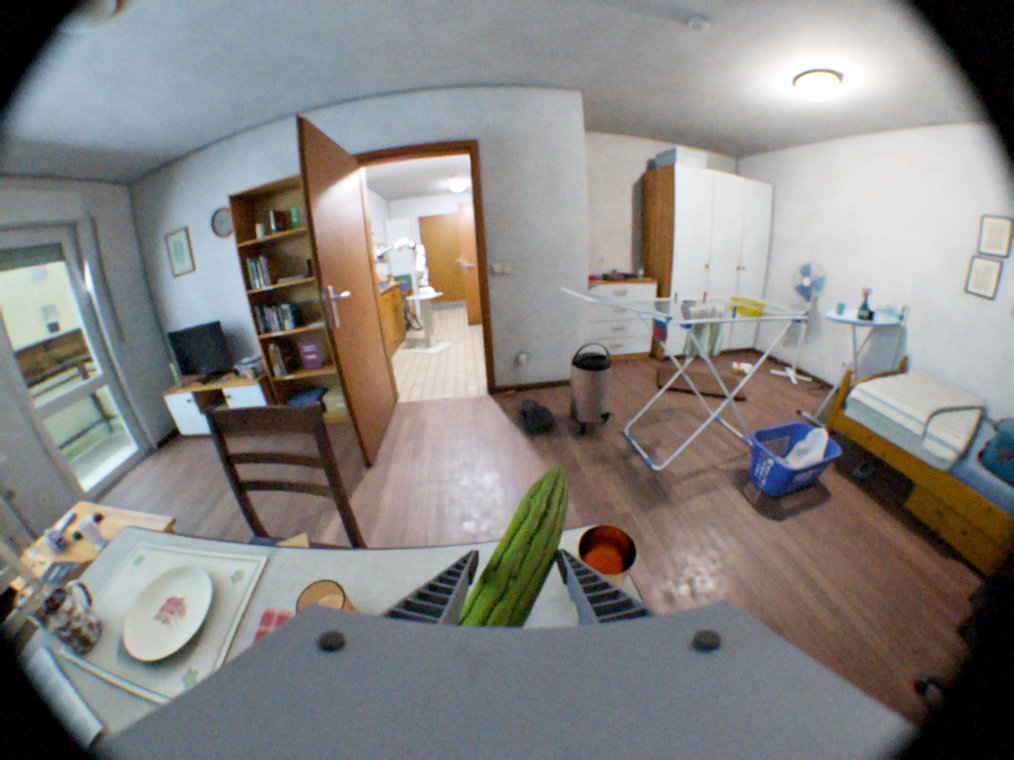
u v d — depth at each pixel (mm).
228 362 2066
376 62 1243
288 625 51
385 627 58
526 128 1847
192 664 219
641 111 2003
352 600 372
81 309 1207
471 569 142
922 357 1163
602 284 2785
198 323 2068
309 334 2246
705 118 1907
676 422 1987
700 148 2665
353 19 851
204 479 1585
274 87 1193
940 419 723
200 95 965
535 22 1021
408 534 1307
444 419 2284
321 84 1325
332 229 1432
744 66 1064
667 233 2605
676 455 1500
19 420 676
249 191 1557
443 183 4730
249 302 1830
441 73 1479
